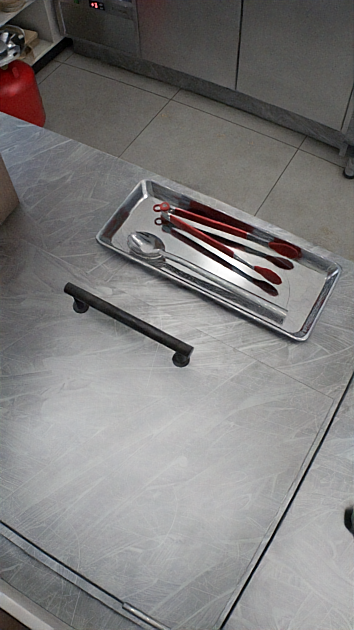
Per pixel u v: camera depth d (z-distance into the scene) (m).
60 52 2.491
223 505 0.632
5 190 0.860
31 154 0.966
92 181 0.930
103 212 0.898
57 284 0.777
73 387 0.705
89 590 0.593
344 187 2.059
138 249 0.852
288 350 0.778
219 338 0.789
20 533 0.620
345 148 1.899
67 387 0.705
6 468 0.657
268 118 2.209
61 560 0.605
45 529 0.622
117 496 0.640
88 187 0.924
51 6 2.203
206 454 0.661
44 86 2.377
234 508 0.630
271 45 1.827
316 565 0.642
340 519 0.668
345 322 0.796
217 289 0.825
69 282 0.725
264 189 2.059
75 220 0.892
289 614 0.616
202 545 0.611
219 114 2.255
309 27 1.684
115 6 2.027
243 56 1.934
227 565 0.600
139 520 0.626
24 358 0.725
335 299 0.814
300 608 0.619
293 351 0.777
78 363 0.720
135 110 2.278
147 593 0.587
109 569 0.600
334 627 0.605
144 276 0.839
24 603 0.507
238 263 0.845
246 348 0.781
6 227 0.890
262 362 0.716
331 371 0.761
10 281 0.781
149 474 0.651
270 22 1.747
